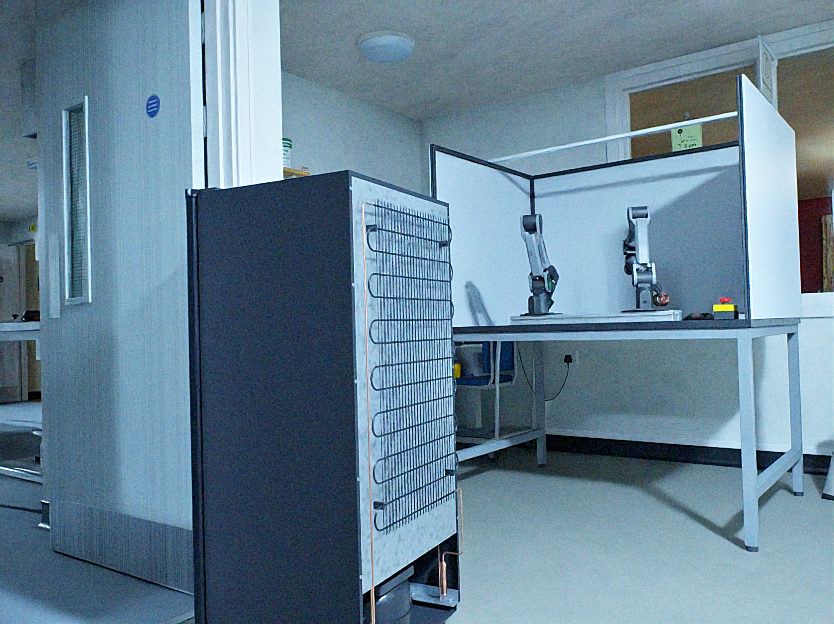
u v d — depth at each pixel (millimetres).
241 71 2172
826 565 2318
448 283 1967
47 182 2714
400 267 1722
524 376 4694
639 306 2716
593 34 3730
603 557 2457
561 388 4534
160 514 2288
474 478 3779
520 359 4712
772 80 3827
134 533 2371
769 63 3682
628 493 3358
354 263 1538
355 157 4623
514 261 3921
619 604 2045
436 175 3351
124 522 2406
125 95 2404
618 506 3127
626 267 3104
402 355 1717
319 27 3551
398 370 1644
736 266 3425
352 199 1539
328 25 3530
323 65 4064
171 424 2253
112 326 2451
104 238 2480
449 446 1878
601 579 2248
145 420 2336
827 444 3641
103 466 2485
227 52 2169
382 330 1635
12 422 6850
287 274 1604
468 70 4207
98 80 2503
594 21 3569
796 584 2161
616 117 4295
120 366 2422
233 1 2170
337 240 1541
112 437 2451
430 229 1877
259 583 1639
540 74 4308
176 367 2237
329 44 3766
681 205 3584
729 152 3443
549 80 4419
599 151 4379
